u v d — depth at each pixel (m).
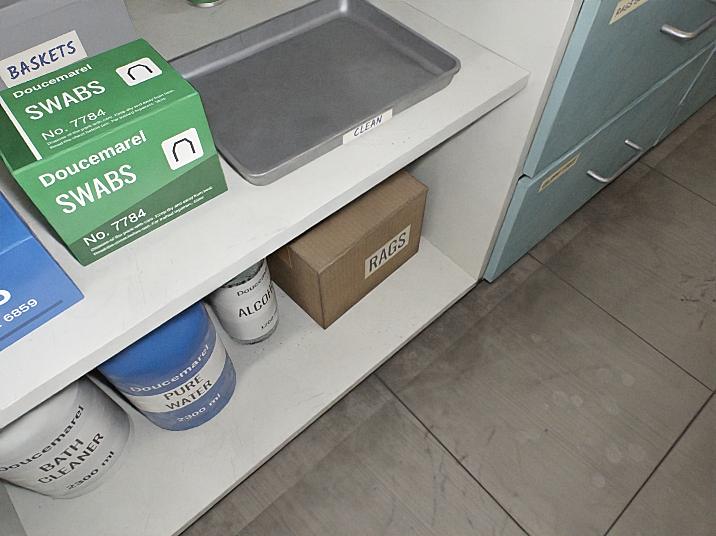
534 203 0.722
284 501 0.749
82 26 0.499
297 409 0.718
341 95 0.514
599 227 1.049
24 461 0.524
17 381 0.342
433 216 0.837
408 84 0.524
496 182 0.676
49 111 0.347
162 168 0.382
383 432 0.807
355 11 0.594
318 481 0.765
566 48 0.532
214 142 0.441
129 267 0.395
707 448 0.793
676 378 0.860
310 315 0.795
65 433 0.544
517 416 0.822
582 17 0.481
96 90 0.360
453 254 0.854
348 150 0.472
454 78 0.535
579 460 0.783
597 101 0.628
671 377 0.861
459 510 0.742
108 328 0.365
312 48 0.561
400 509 0.743
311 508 0.743
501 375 0.862
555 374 0.863
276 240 0.419
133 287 0.385
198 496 0.653
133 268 0.395
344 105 0.505
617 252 1.012
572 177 0.772
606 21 0.495
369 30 0.582
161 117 0.353
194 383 0.613
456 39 0.577
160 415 0.642
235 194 0.440
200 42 0.573
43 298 0.352
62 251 0.404
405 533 0.725
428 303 0.818
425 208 0.842
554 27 0.492
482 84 0.529
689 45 0.749
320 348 0.772
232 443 0.691
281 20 0.561
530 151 0.620
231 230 0.417
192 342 0.565
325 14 0.592
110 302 0.377
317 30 0.582
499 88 0.525
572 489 0.759
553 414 0.824
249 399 0.726
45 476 0.568
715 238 1.033
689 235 1.037
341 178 0.451
